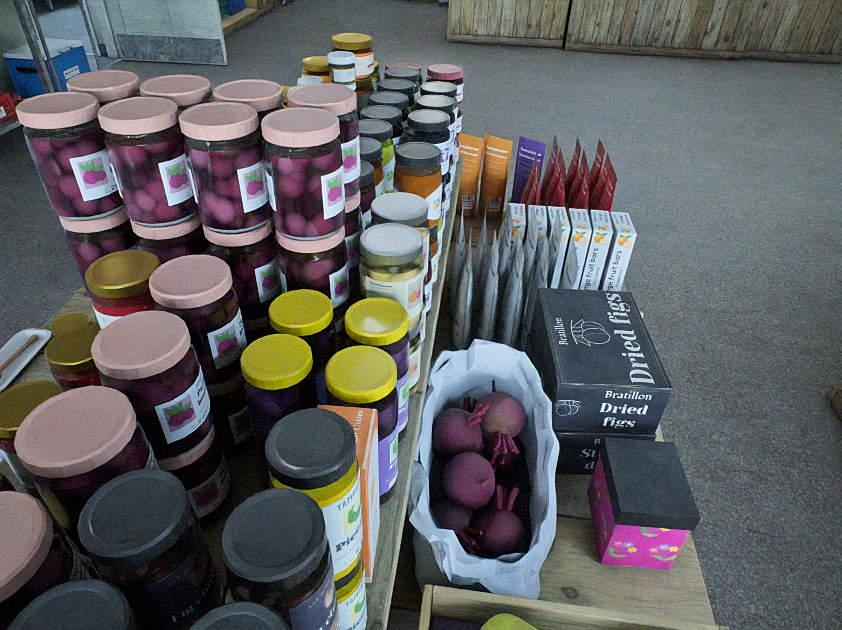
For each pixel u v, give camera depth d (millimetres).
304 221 559
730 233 2941
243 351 525
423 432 741
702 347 2228
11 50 3757
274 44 5763
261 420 529
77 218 592
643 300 2464
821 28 5526
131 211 582
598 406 891
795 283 2593
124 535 297
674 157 3709
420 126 876
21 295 2392
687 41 5671
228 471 581
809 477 1758
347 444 346
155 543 295
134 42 5072
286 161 523
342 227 601
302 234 567
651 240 2867
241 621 265
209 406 514
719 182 3424
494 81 4937
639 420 904
